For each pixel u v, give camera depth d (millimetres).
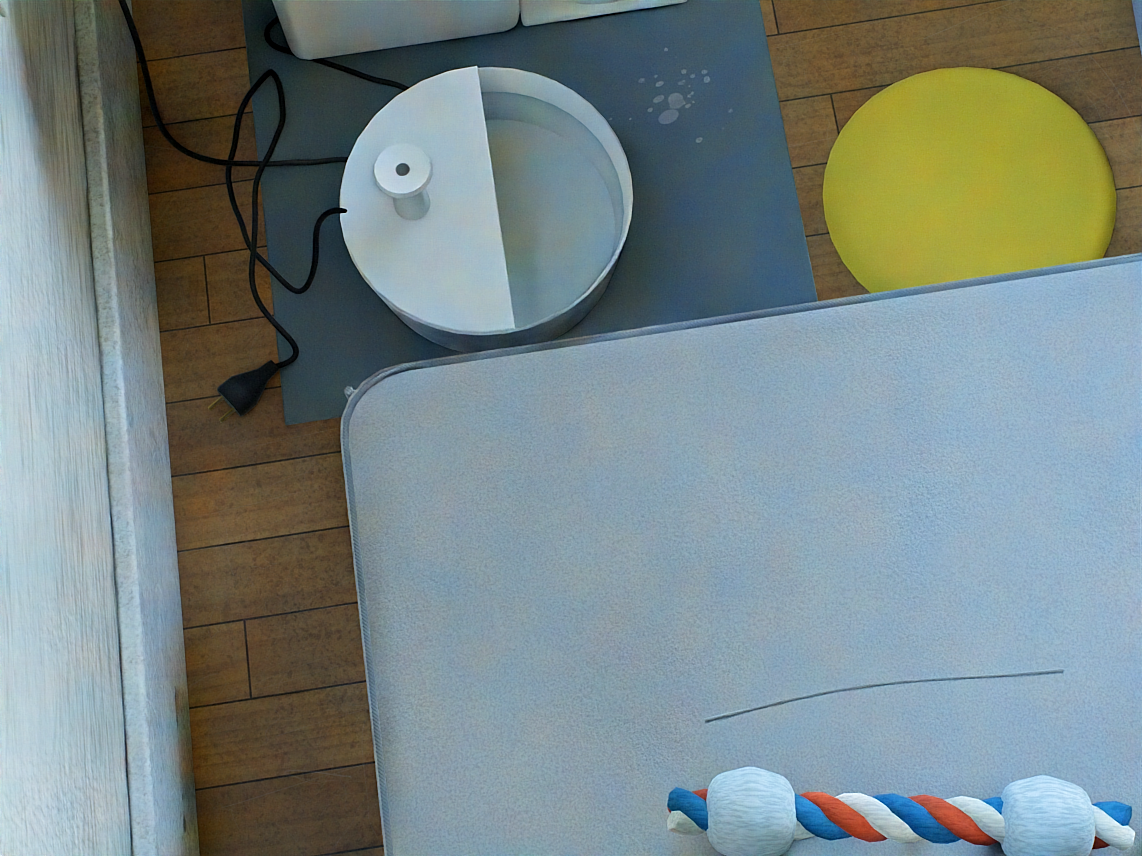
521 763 1204
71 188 1322
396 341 1455
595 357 1293
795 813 1144
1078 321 1283
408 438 1278
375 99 1520
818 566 1231
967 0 1528
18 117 1213
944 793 1182
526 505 1256
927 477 1248
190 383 1455
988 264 1432
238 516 1420
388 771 1215
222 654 1388
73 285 1286
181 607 1400
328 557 1407
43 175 1252
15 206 1174
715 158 1491
